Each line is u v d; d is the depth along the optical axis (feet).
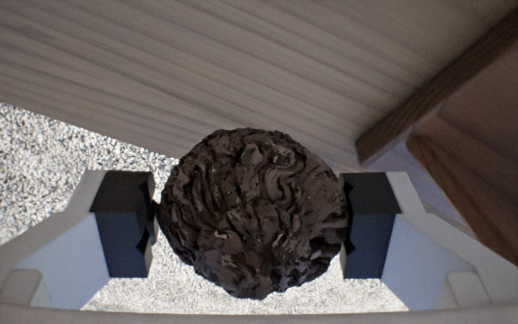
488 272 0.239
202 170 0.286
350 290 7.460
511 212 0.617
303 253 0.267
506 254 0.435
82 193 0.302
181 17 0.507
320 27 0.529
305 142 0.668
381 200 0.303
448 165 0.553
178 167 0.319
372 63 0.572
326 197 0.288
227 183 0.280
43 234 0.263
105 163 4.809
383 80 0.594
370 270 0.317
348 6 0.511
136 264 0.311
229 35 0.529
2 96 0.563
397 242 0.295
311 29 0.531
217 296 7.271
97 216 0.289
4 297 0.217
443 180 0.534
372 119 0.644
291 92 0.598
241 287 0.260
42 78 0.550
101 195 0.302
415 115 0.587
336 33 0.537
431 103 0.573
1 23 0.488
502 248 0.441
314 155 0.285
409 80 0.596
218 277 0.285
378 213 0.291
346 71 0.579
